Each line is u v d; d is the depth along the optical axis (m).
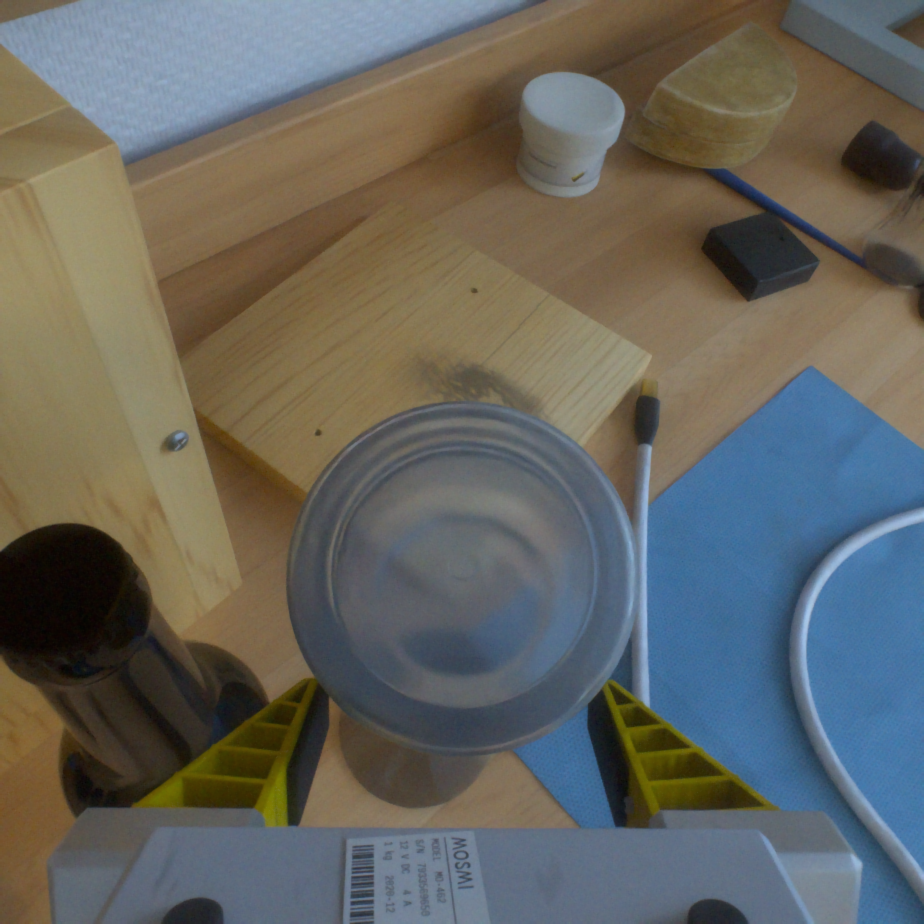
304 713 0.152
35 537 0.141
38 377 0.208
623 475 0.437
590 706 0.167
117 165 0.186
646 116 0.555
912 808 0.355
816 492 0.445
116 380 0.230
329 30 0.485
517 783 0.343
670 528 0.421
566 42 0.594
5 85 0.189
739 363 0.493
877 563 0.423
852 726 0.372
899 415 0.485
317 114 0.474
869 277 0.552
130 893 0.088
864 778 0.360
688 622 0.392
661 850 0.096
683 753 0.140
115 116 0.427
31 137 0.180
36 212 0.178
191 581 0.338
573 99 0.537
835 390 0.489
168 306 0.467
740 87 0.554
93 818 0.115
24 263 0.184
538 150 0.540
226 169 0.454
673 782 0.131
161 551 0.306
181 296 0.472
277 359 0.432
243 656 0.359
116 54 0.405
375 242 0.491
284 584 0.380
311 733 0.149
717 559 0.414
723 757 0.358
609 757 0.145
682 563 0.410
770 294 0.531
